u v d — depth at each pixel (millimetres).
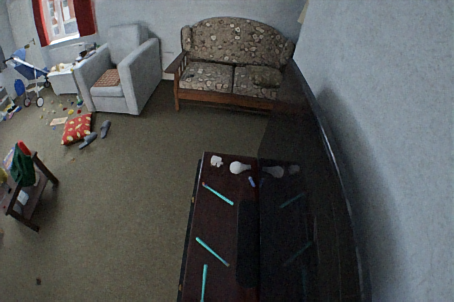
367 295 138
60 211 1129
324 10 508
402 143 233
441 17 91
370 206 298
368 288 144
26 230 886
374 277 220
